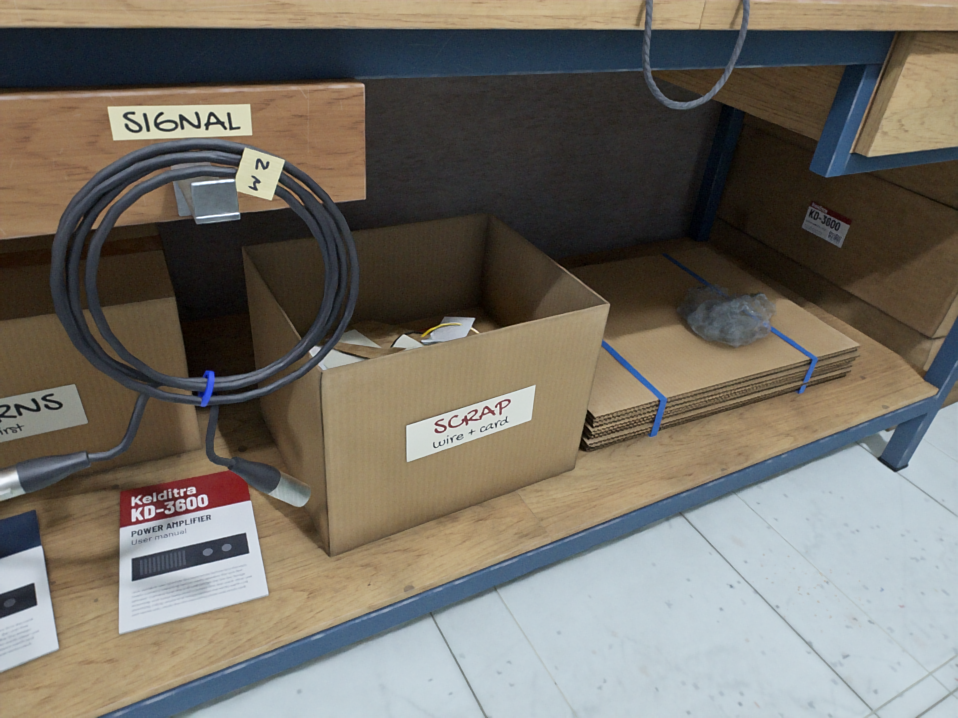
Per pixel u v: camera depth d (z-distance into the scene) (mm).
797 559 1212
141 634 760
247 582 820
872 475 1414
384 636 1017
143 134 414
